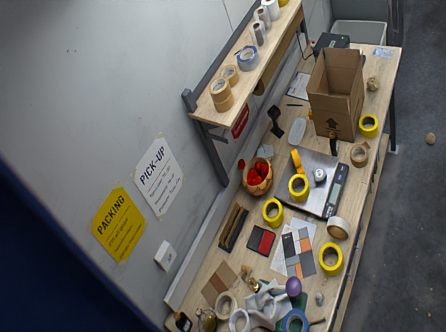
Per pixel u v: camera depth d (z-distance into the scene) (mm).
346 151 1928
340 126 1922
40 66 1048
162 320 1612
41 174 1071
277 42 1780
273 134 2205
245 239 1775
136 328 577
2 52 944
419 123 2942
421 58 3454
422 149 2762
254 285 1589
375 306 2114
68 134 1149
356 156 1883
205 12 1714
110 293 526
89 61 1199
